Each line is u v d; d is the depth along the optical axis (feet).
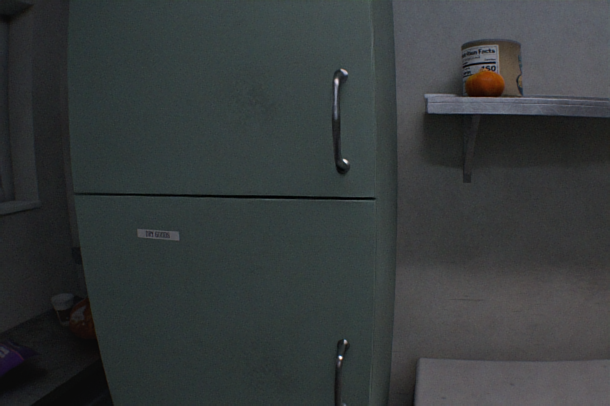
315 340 1.990
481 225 3.448
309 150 1.842
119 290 2.345
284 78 1.822
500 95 2.545
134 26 2.020
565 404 2.494
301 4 1.740
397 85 3.477
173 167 2.074
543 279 3.338
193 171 2.040
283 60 1.809
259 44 1.830
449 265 3.590
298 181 1.881
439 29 3.281
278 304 2.018
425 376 3.183
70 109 2.250
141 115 2.088
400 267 3.732
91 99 2.184
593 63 2.907
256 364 2.124
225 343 2.161
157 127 2.067
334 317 1.938
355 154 1.783
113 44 2.080
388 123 2.521
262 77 1.852
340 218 1.850
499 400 2.710
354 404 1.988
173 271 2.184
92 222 2.325
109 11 2.058
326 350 1.982
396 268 3.745
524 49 3.086
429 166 3.510
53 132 4.623
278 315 2.028
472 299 3.571
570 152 3.104
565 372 2.911
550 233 3.263
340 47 1.723
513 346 3.509
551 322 3.364
